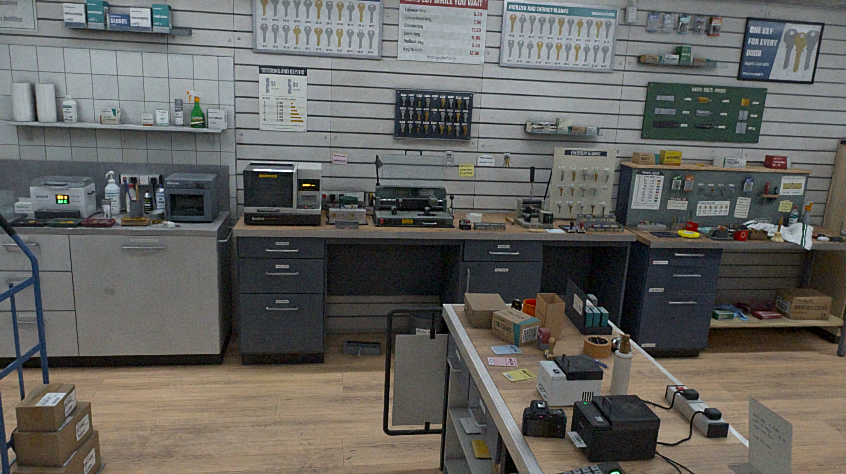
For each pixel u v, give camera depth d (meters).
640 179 4.468
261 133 4.184
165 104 4.050
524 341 2.477
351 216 3.961
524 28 4.272
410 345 2.953
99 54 3.921
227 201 4.253
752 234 4.312
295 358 4.074
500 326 2.540
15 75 3.879
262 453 3.112
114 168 4.092
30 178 4.030
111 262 3.693
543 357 2.388
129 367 3.916
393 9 4.122
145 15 3.796
